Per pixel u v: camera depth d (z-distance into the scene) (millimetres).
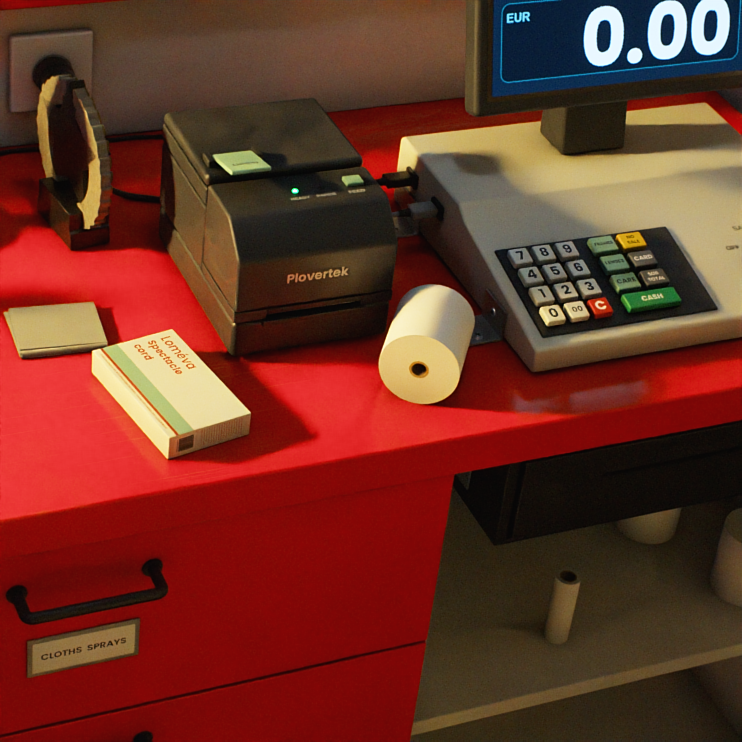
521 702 1921
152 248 1793
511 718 2255
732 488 1808
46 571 1519
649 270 1756
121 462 1536
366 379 1662
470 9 1737
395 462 1596
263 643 1666
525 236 1769
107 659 1599
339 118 2034
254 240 1612
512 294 1716
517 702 1918
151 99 1946
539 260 1737
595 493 1734
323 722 1757
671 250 1792
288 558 1619
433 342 1604
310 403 1626
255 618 1644
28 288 1718
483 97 1757
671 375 1716
